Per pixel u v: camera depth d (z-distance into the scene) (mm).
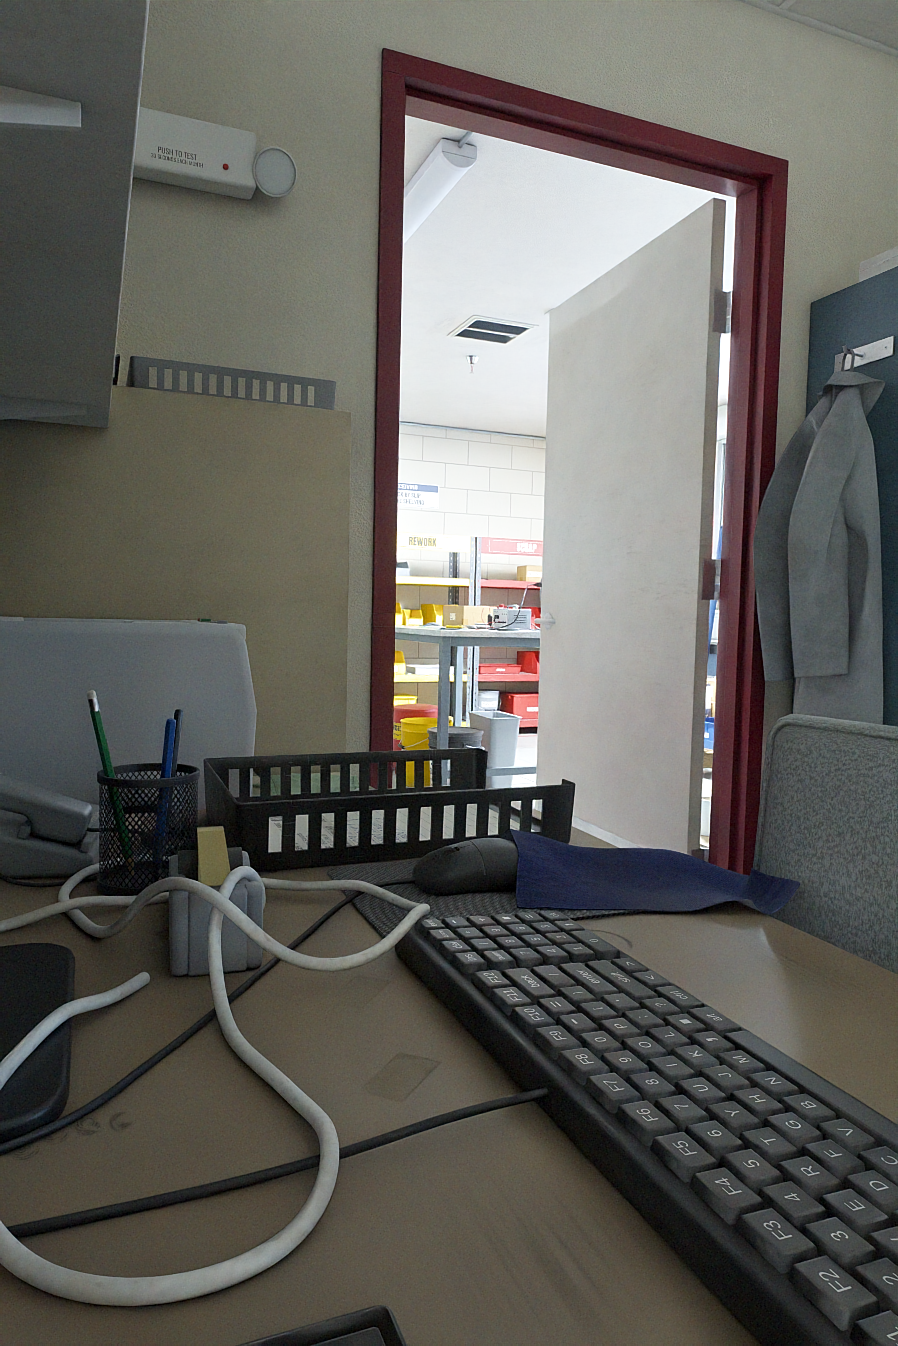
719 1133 366
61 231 655
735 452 2389
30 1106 395
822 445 2064
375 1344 268
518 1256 326
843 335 2260
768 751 779
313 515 1510
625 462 2821
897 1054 486
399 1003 535
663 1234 334
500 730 4838
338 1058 468
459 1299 305
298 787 1369
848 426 2087
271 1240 320
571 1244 333
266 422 1470
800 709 2189
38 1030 449
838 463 2081
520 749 6511
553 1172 376
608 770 2918
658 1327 295
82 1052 467
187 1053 469
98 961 588
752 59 2245
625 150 2156
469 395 6278
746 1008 540
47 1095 404
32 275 743
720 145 2212
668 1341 289
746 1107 393
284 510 1491
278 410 1476
